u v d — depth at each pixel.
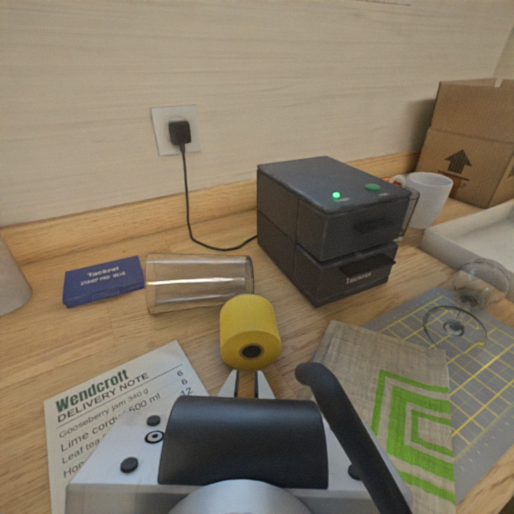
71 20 0.417
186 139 0.541
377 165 0.850
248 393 0.324
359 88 0.714
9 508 0.242
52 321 0.410
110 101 0.484
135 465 0.105
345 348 0.364
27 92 0.431
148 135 0.537
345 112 0.729
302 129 0.692
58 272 0.503
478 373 0.343
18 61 0.411
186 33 0.489
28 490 0.251
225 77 0.553
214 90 0.555
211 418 0.111
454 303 0.440
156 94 0.511
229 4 0.499
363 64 0.686
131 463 0.105
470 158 0.712
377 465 0.051
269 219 0.498
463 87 0.671
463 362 0.355
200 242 0.575
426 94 0.835
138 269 0.480
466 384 0.331
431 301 0.444
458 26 0.770
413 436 0.279
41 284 0.476
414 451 0.268
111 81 0.472
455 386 0.329
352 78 0.690
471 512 0.242
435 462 0.261
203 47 0.511
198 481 0.100
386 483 0.052
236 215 0.685
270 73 0.590
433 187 0.569
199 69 0.525
